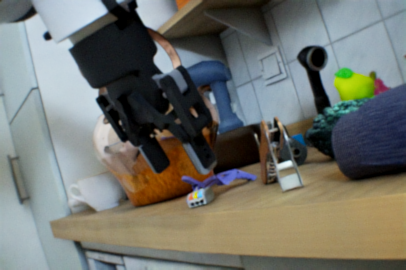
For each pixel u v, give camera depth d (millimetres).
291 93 1103
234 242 357
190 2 988
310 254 287
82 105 1016
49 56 993
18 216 1271
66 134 981
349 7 904
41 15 369
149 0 1175
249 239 339
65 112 990
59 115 980
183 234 425
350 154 298
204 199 443
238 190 491
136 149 602
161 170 477
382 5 837
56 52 1004
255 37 1088
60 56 1008
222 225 366
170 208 507
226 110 1101
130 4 426
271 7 1092
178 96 369
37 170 1079
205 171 416
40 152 1008
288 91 1110
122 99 420
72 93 1008
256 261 407
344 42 937
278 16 1080
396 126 262
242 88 1253
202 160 408
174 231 439
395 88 286
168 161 484
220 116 1110
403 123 258
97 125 644
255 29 1094
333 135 310
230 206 380
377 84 717
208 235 388
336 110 483
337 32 946
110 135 611
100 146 629
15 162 1299
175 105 374
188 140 399
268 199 354
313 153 708
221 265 482
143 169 619
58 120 977
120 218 554
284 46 1087
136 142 460
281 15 1071
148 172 620
